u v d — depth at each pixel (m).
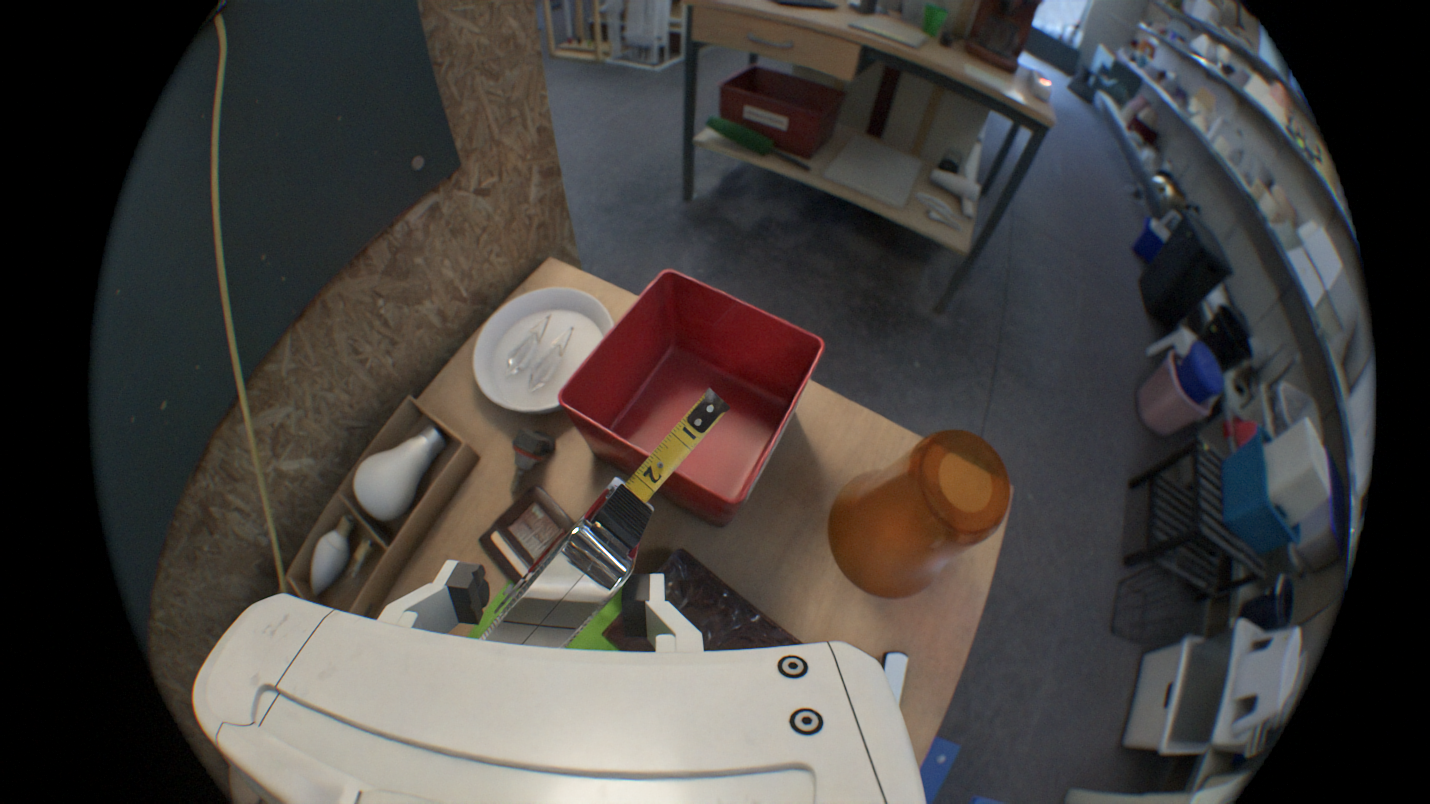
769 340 0.384
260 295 0.196
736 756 0.080
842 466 0.411
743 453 0.407
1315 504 0.492
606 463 0.395
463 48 0.266
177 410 0.142
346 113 0.197
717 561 0.361
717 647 0.302
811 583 0.356
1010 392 1.464
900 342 1.525
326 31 0.142
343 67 0.173
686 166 1.666
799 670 0.105
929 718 0.299
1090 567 1.145
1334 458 0.644
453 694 0.082
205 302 0.150
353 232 0.255
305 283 0.231
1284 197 1.007
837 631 0.337
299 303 0.232
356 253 0.266
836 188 1.460
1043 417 1.423
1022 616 1.070
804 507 0.389
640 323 0.380
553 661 0.100
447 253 0.378
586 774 0.073
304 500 0.304
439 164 0.300
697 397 0.432
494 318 0.437
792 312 1.547
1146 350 1.689
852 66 1.058
